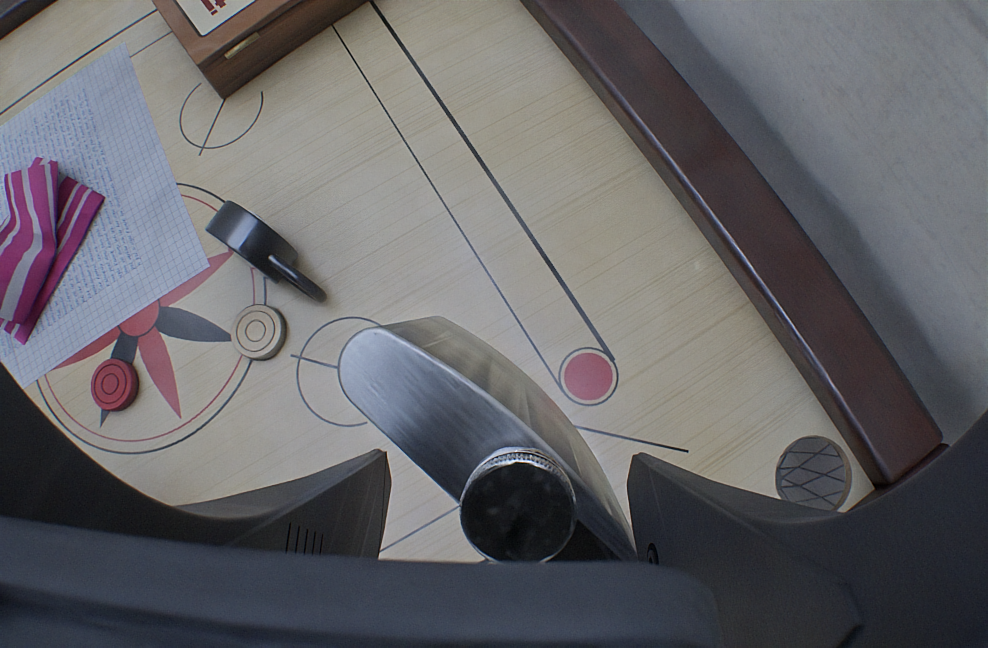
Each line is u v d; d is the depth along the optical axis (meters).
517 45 0.399
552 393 0.338
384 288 0.357
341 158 0.380
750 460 0.325
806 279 0.332
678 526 0.103
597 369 0.341
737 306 0.348
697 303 0.349
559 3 0.385
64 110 0.401
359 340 0.134
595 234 0.362
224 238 0.313
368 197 0.372
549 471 0.119
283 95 0.395
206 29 0.363
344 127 0.386
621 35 0.377
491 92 0.390
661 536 0.113
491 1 0.410
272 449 0.333
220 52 0.361
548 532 0.119
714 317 0.347
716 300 0.349
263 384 0.343
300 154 0.382
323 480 0.101
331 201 0.372
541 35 0.401
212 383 0.344
